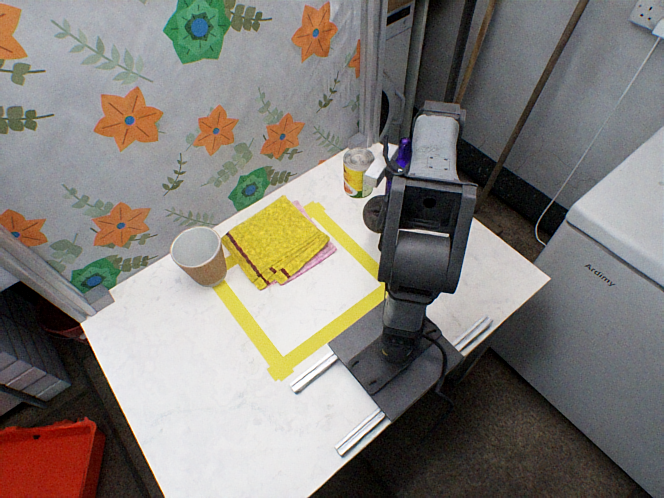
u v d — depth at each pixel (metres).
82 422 1.409
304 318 0.871
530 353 1.383
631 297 0.935
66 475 1.421
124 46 0.618
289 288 0.911
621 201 0.915
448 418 1.486
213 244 0.907
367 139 1.108
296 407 0.774
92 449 1.367
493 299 0.879
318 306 0.885
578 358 1.201
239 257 0.936
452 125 0.546
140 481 1.414
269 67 0.805
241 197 0.999
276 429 0.755
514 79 1.604
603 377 1.162
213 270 0.861
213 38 0.696
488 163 1.959
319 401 0.779
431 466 1.406
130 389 0.804
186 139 0.793
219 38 0.703
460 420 1.481
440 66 1.859
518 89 1.615
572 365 1.241
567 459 1.401
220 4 0.666
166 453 0.740
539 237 1.889
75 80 0.606
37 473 1.427
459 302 0.878
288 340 0.846
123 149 0.725
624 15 1.205
